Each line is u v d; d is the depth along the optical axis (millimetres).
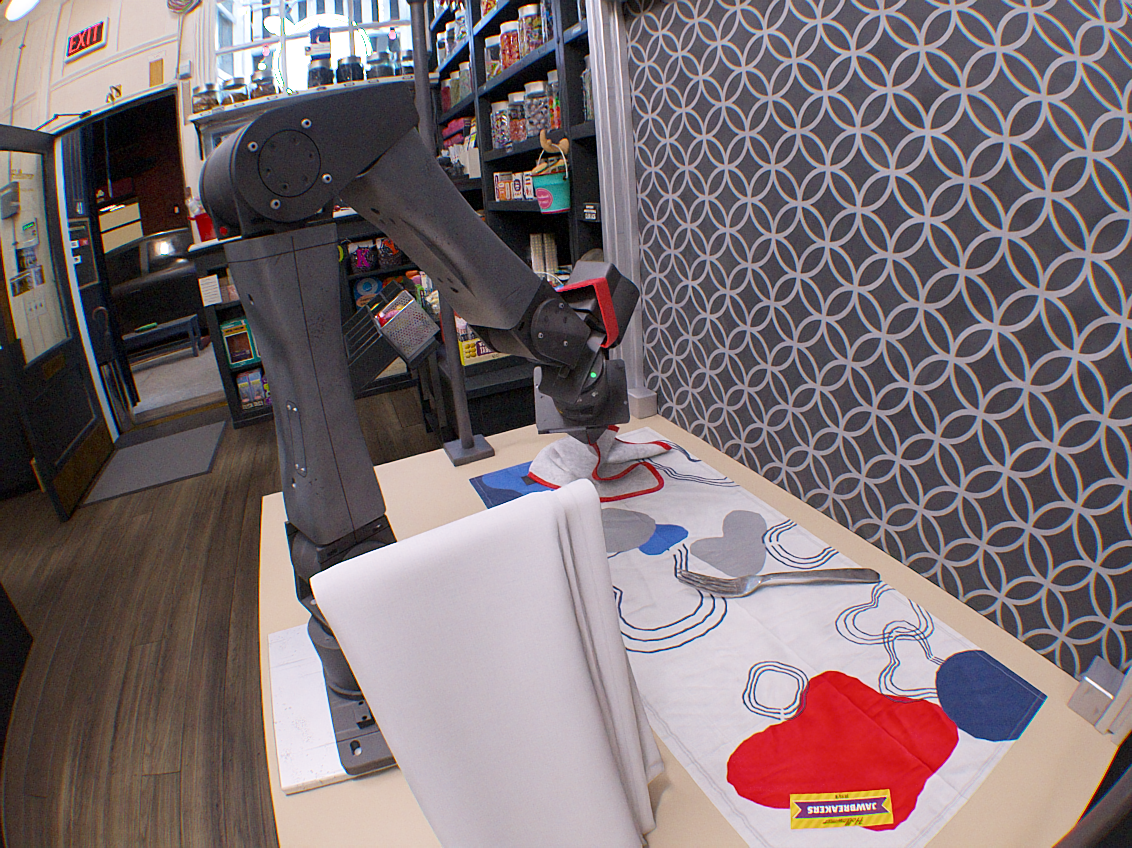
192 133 2350
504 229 2436
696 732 363
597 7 637
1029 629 361
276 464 2416
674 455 748
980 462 397
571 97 1450
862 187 437
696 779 326
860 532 547
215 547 1812
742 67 511
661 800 315
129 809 800
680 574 498
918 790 278
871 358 487
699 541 573
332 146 268
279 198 254
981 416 388
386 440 2569
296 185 259
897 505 494
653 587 514
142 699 1128
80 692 1095
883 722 339
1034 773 251
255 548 1806
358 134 278
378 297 2150
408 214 333
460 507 669
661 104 654
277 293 274
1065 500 322
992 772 269
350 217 2706
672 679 411
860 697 365
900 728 330
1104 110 200
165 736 1031
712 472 699
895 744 318
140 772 910
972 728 309
